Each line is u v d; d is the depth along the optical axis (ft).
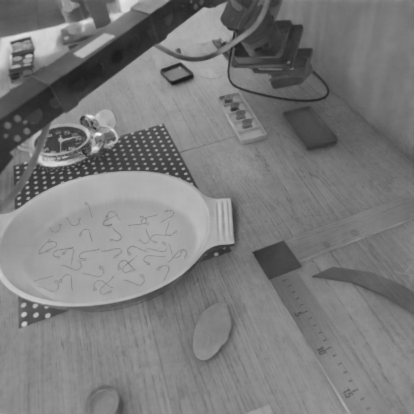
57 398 1.486
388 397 1.378
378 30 2.151
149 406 1.434
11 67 3.450
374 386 1.391
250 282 1.741
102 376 1.525
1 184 2.382
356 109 2.549
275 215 1.997
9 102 1.236
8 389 1.528
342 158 2.244
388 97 2.229
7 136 1.225
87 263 1.874
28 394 1.507
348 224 1.893
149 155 2.439
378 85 2.281
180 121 2.664
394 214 1.908
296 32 2.048
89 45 1.360
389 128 2.297
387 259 1.758
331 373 1.434
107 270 1.834
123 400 1.457
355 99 2.529
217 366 1.506
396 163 2.172
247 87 2.876
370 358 1.474
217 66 3.137
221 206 1.856
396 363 1.453
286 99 2.696
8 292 1.837
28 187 2.336
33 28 11.609
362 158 2.227
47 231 2.044
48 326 1.696
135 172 2.088
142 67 3.248
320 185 2.114
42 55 3.582
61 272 1.854
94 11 3.653
